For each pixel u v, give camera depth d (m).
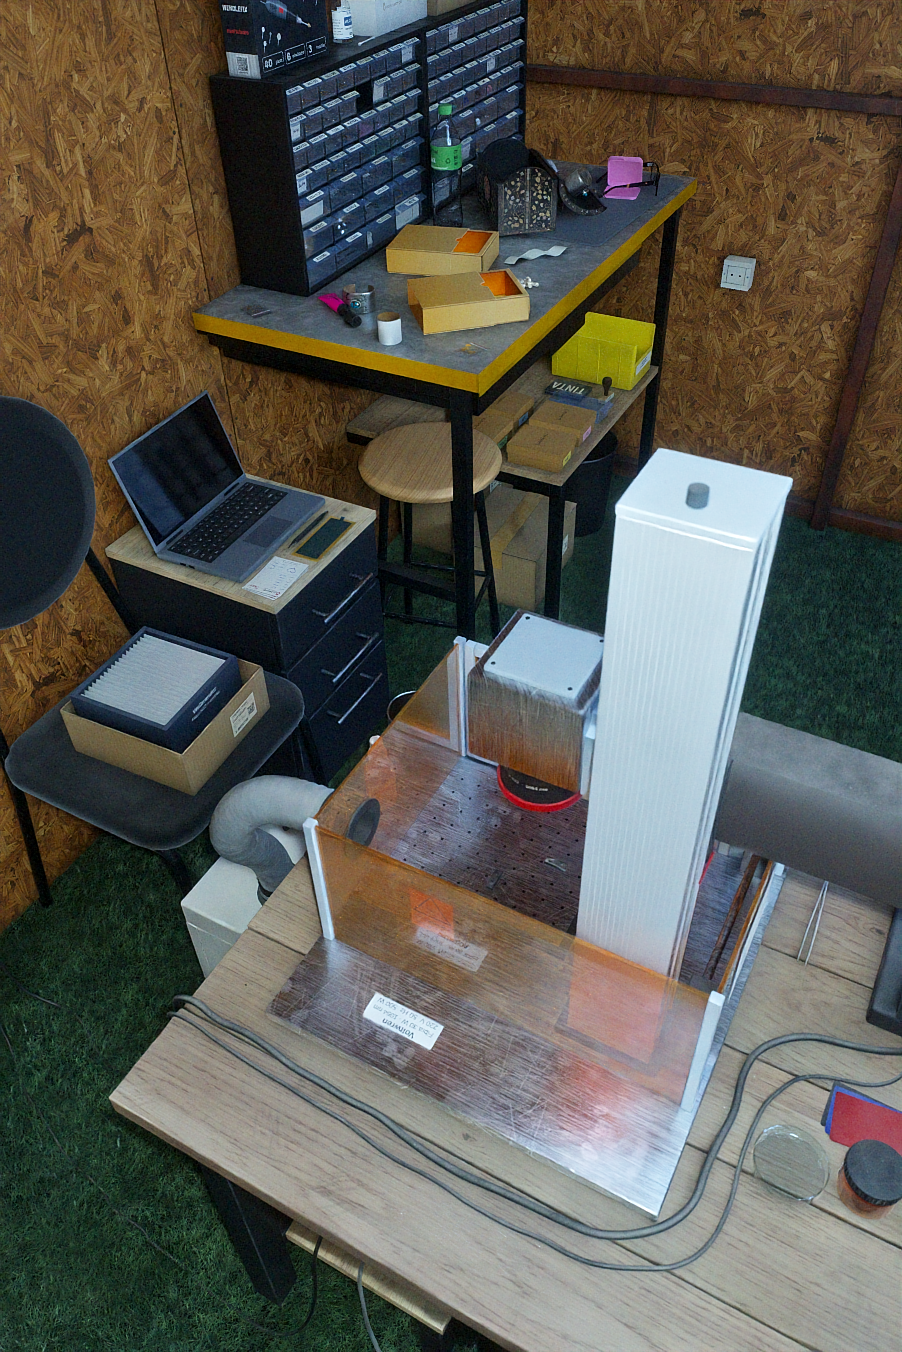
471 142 2.472
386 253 2.109
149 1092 1.090
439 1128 1.052
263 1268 1.461
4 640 1.855
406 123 2.248
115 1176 1.728
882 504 2.923
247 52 1.808
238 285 2.111
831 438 2.879
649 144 2.643
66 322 1.760
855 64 2.325
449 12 2.216
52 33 1.569
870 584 2.834
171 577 1.948
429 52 2.192
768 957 1.185
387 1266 0.959
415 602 2.846
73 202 1.697
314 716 2.114
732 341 2.849
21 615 1.754
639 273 2.861
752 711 2.480
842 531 3.018
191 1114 1.071
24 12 1.518
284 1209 1.012
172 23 1.763
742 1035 1.116
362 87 2.056
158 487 1.952
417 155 2.281
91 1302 1.589
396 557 2.993
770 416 2.927
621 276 2.317
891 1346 0.899
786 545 2.969
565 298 2.018
